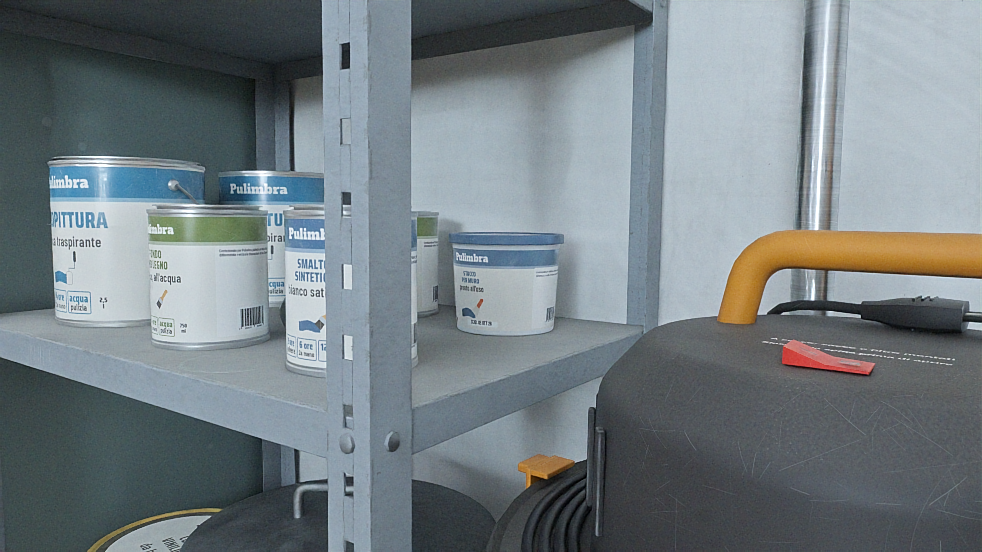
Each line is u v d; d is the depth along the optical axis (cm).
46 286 83.1
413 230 51.4
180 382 49.6
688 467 27.3
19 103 79.7
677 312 72.3
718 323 40.3
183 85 95.7
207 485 102.4
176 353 56.5
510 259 64.6
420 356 56.2
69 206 67.9
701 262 70.5
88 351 57.5
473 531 64.2
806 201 52.5
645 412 30.2
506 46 82.3
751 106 66.8
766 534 25.0
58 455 85.3
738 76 67.3
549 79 79.3
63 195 68.1
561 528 38.1
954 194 57.6
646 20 70.2
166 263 57.3
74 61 84.2
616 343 64.7
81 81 84.9
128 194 68.1
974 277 33.6
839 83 51.2
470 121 86.1
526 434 84.4
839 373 27.7
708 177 69.5
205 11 76.8
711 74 68.7
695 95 69.7
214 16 78.7
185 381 49.2
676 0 70.2
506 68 82.5
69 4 74.6
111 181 67.5
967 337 36.3
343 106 37.8
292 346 50.2
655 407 29.9
